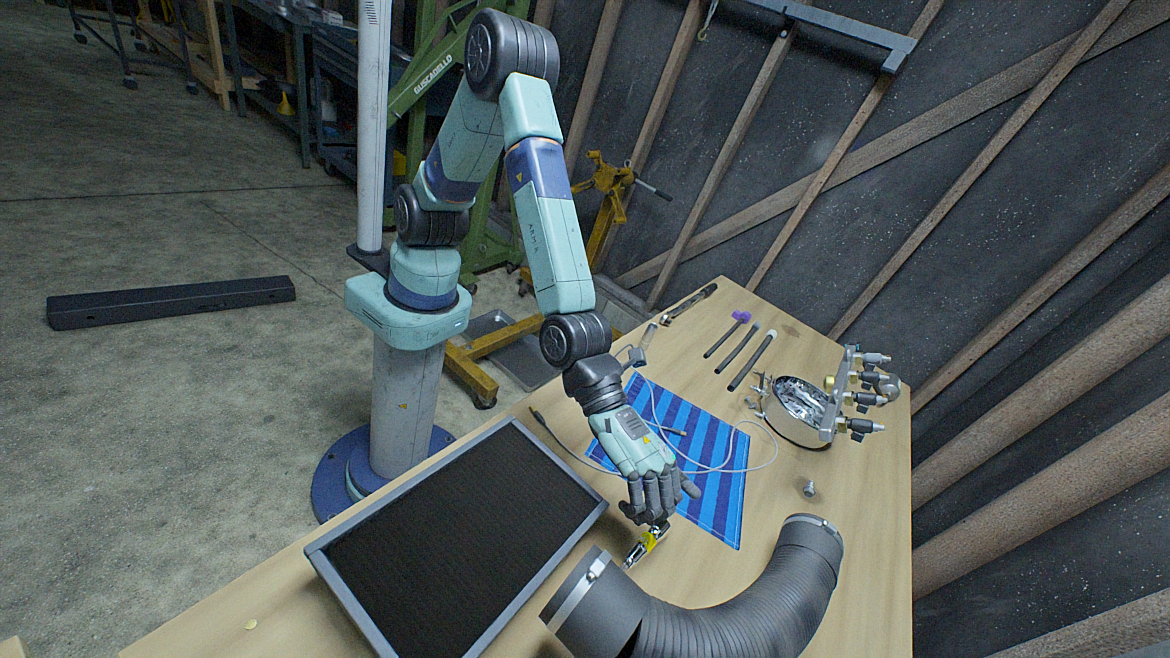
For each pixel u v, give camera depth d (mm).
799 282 1915
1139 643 619
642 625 348
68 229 1819
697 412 831
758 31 1701
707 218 2061
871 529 735
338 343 1807
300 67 2578
